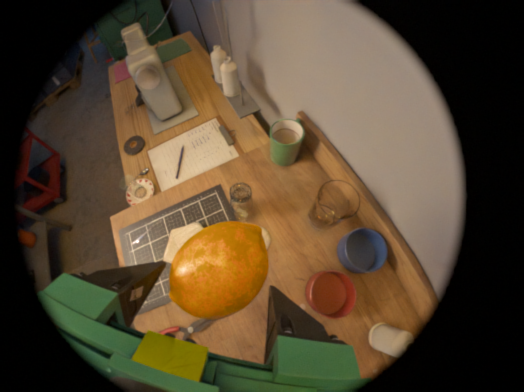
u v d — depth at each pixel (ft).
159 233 1.592
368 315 1.206
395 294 1.230
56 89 7.310
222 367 0.285
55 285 0.323
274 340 0.335
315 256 1.402
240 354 1.210
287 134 1.668
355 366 0.270
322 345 0.307
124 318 0.377
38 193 4.806
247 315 1.302
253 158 1.782
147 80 1.939
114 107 2.915
